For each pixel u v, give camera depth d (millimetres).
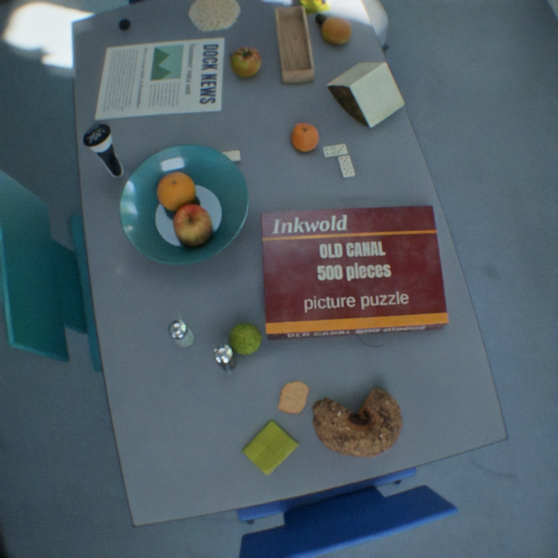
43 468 1794
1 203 1181
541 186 2005
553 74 2141
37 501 1764
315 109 1277
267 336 1115
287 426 1100
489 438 1078
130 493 1072
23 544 1724
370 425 1042
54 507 1759
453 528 1707
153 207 1212
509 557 1669
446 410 1096
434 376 1115
